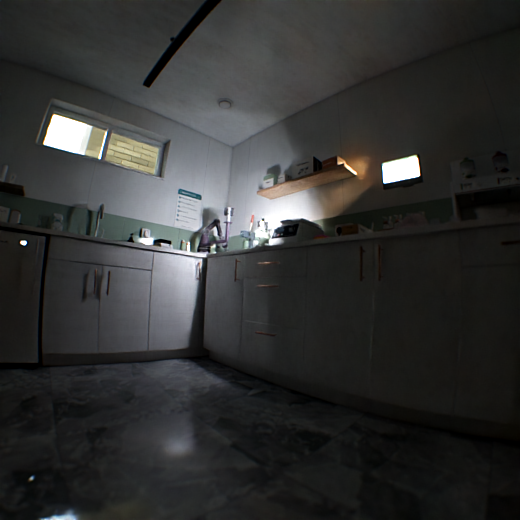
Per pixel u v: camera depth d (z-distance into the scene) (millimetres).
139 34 1512
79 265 1533
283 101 2366
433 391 918
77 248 1528
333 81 2033
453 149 1445
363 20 1377
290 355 1487
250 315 1771
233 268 1964
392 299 1115
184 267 2112
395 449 808
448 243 964
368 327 1180
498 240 818
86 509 428
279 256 1646
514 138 1156
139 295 1827
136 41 1574
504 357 746
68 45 1467
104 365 1617
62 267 1452
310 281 1456
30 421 731
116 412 995
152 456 730
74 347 1462
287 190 2374
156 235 2524
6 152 1528
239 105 2450
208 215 2989
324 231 2137
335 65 1843
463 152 1397
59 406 917
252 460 777
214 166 3077
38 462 534
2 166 1428
